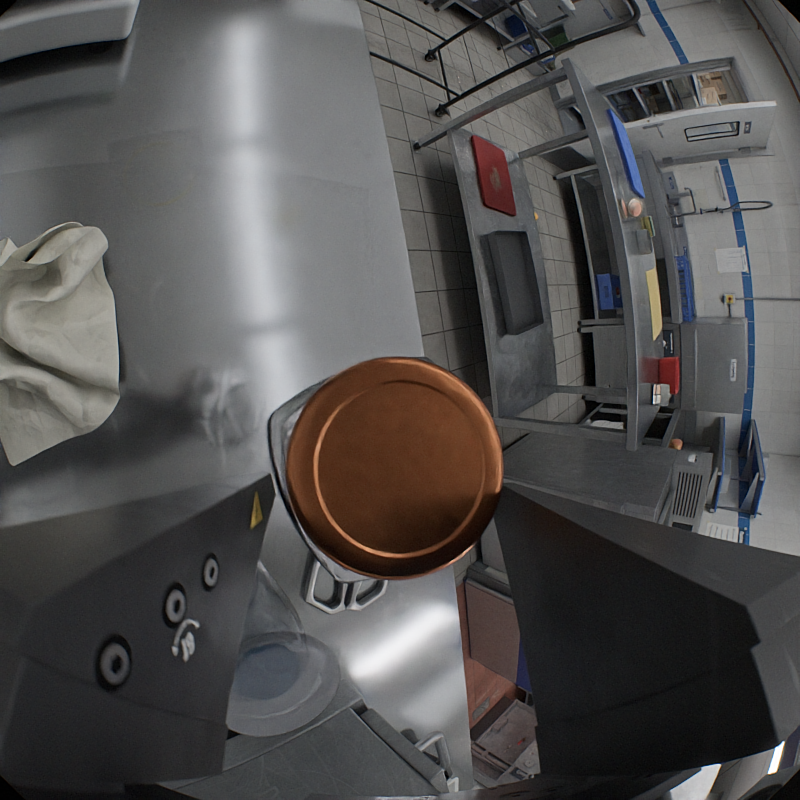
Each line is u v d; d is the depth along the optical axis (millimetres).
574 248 2723
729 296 2035
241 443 258
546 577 70
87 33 93
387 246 336
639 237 1061
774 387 1882
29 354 126
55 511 162
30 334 125
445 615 437
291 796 163
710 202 1930
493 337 1532
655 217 1948
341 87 281
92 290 174
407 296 357
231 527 71
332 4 250
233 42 198
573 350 2705
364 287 323
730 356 1756
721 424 2200
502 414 1611
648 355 1161
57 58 97
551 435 2078
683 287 2011
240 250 245
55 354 137
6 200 115
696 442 2604
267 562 274
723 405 1865
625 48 1785
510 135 2064
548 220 2394
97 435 186
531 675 65
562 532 67
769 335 1841
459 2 1428
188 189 211
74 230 127
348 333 315
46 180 134
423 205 1555
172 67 172
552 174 2484
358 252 315
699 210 2040
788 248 1481
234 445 255
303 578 297
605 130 927
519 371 1689
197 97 196
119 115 158
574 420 2793
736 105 975
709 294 2219
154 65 161
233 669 61
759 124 1029
